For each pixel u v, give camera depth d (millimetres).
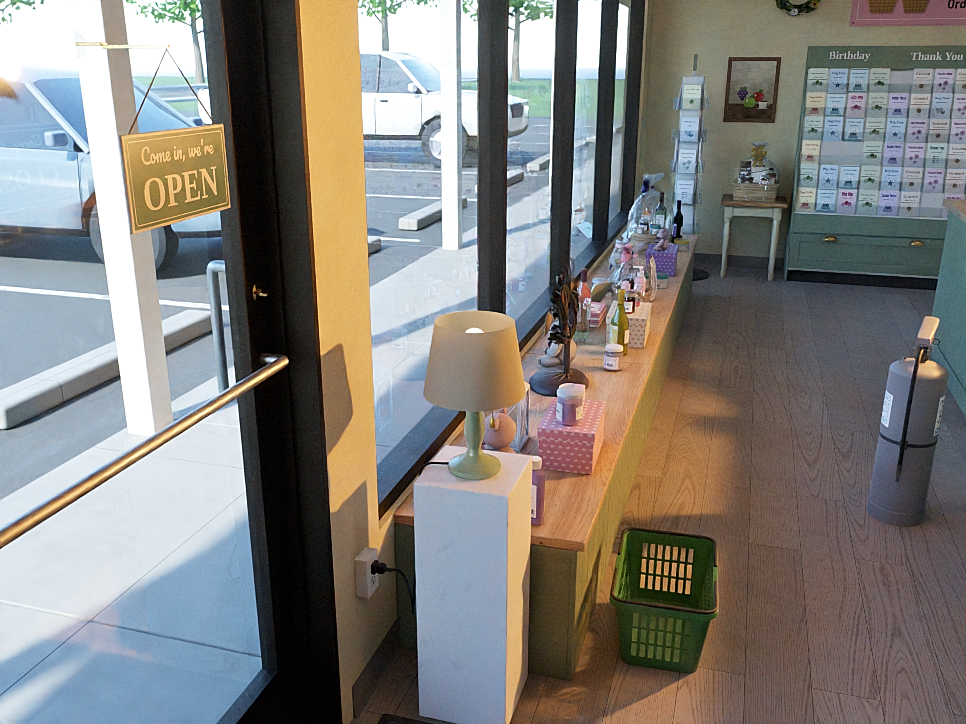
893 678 2523
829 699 2440
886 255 6779
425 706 2345
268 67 1785
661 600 2879
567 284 3320
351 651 2315
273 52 1772
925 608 2846
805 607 2851
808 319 6033
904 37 6691
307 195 1850
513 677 2323
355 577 2295
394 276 7245
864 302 6458
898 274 6805
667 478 3733
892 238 6723
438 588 2215
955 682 2506
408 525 2511
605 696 2452
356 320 2150
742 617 2800
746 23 6977
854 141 6784
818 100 6843
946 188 6605
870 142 6729
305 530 2118
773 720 2362
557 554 2396
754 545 3216
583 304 4155
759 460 3902
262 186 1859
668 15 7125
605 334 4164
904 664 2581
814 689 2479
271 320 1953
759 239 7448
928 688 2483
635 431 3579
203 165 1427
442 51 7722
